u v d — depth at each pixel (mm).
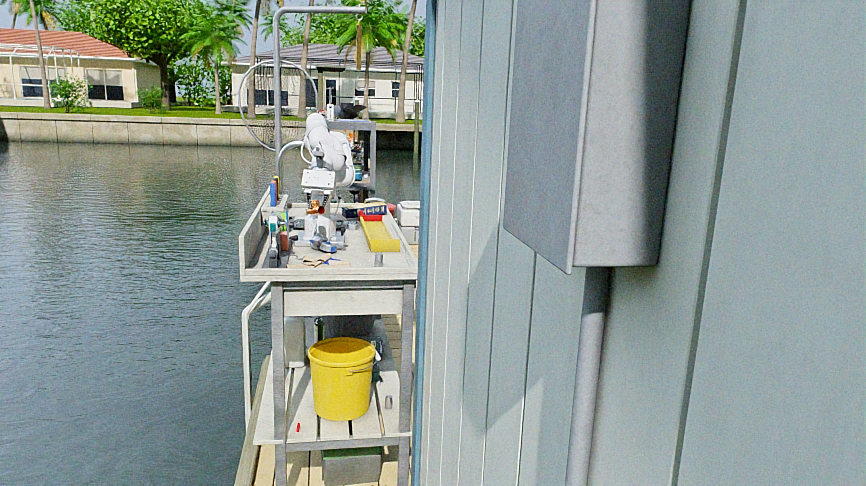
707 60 507
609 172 548
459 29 1431
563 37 564
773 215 433
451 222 1530
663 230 574
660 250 579
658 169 556
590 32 511
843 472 375
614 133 540
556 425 841
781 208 426
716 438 497
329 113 4070
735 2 472
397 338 3844
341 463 2335
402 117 33369
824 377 390
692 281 529
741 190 466
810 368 401
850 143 370
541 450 899
